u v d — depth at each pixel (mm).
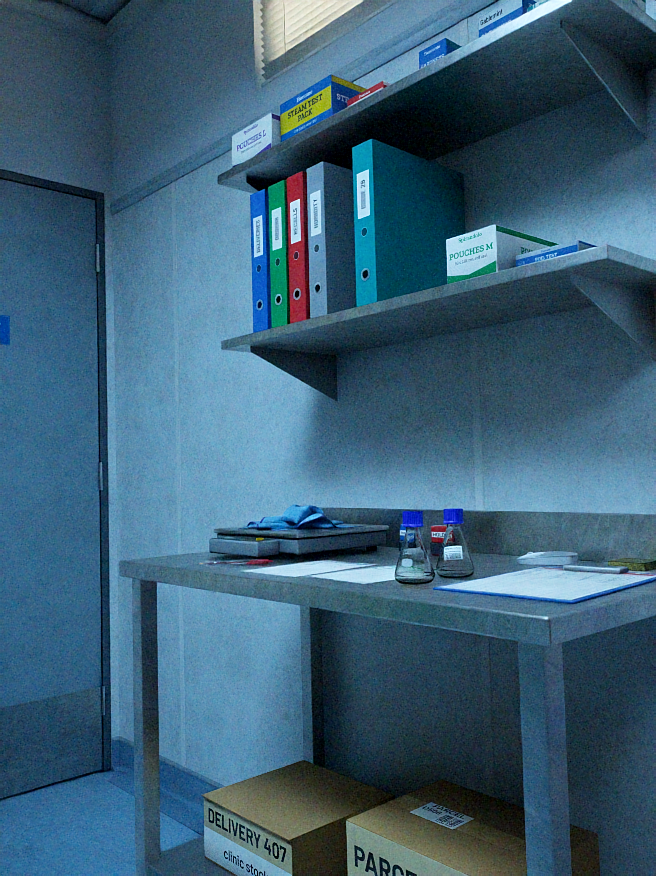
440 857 1267
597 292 1288
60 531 2786
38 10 2796
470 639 1717
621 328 1338
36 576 2722
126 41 2910
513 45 1329
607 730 1480
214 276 2468
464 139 1698
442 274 1663
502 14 1454
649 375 1428
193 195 2563
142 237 2808
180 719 2584
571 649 1537
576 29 1285
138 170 2834
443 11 1785
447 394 1772
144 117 2805
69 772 2763
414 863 1293
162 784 2659
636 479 1443
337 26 2078
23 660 2679
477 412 1707
